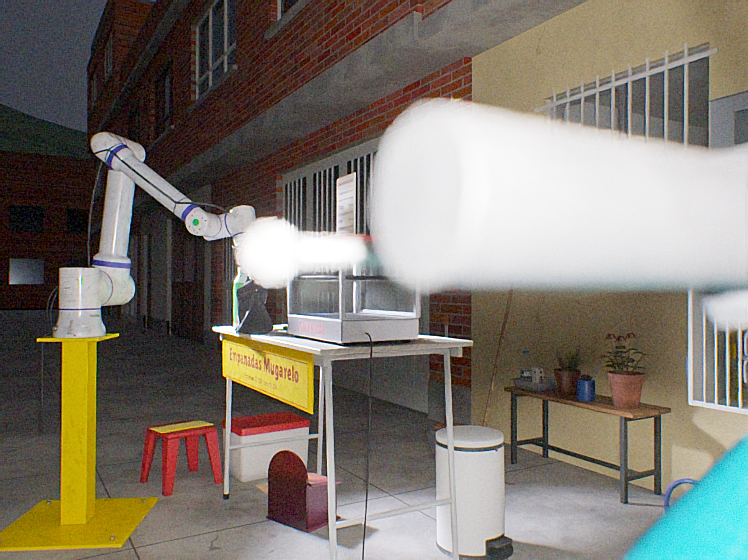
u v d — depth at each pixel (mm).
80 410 2544
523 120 3796
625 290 3163
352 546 2359
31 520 2586
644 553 323
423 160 114
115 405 5092
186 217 2487
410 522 2598
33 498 2888
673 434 2933
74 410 2542
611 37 3248
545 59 3645
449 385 2202
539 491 2994
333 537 1929
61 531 2470
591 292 3346
